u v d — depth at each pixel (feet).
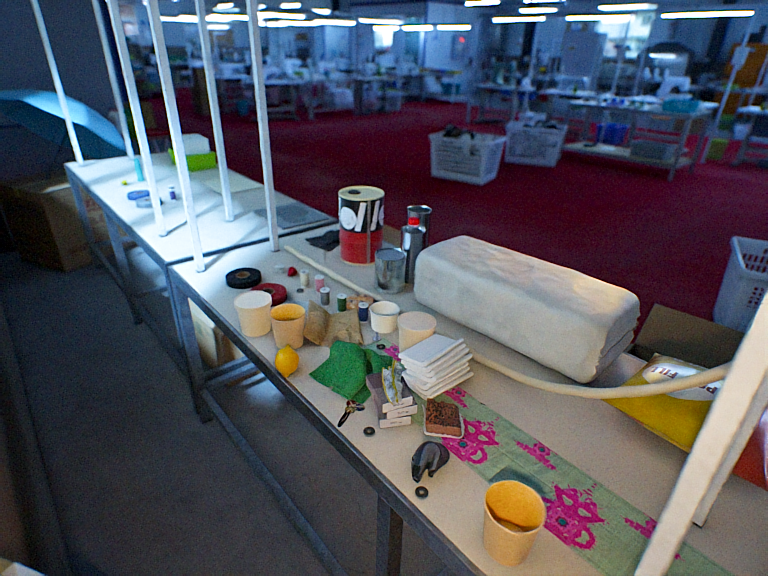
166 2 55.968
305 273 5.077
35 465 5.028
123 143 10.865
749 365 1.377
